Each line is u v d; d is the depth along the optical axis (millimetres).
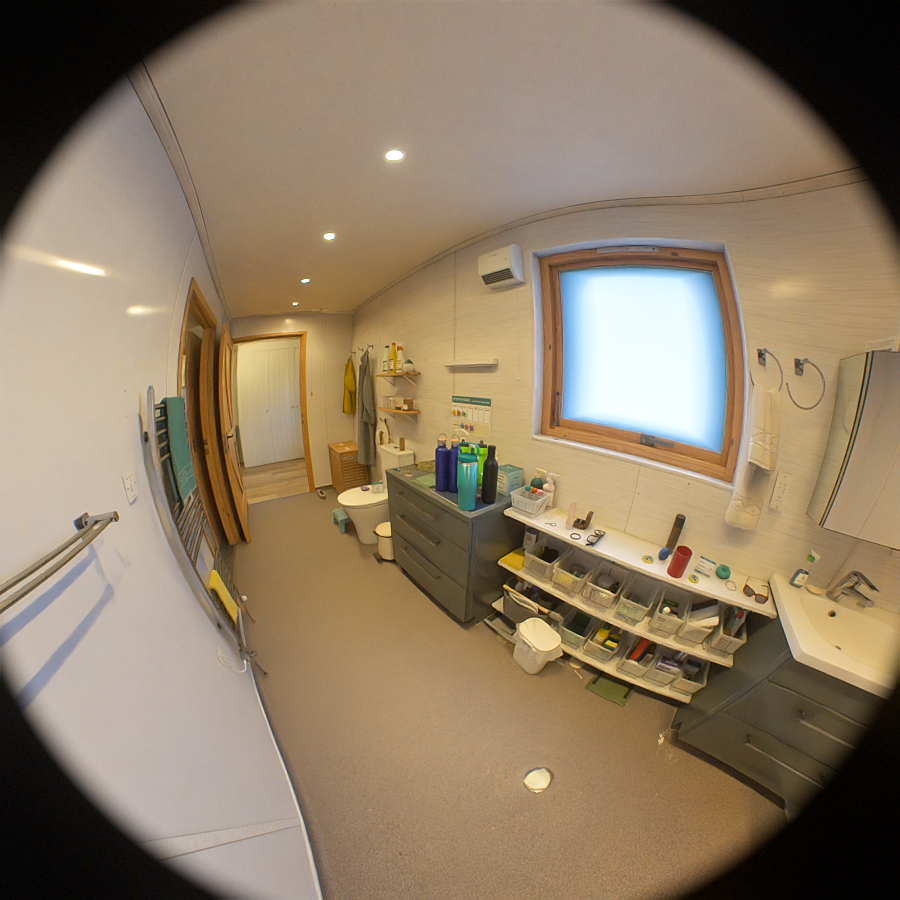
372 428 2795
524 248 1093
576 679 892
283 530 2279
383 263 1649
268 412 4131
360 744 526
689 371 740
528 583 1271
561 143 314
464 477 1138
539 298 1177
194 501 781
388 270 1803
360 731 606
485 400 1542
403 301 2070
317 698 739
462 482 1148
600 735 473
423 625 1390
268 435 4218
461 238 1299
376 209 890
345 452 2885
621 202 547
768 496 382
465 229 1176
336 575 1774
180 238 299
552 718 678
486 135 349
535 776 349
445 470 1363
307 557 1933
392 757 484
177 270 397
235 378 3932
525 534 1384
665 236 497
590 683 824
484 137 361
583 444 1169
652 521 871
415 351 2032
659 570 688
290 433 4504
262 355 3787
